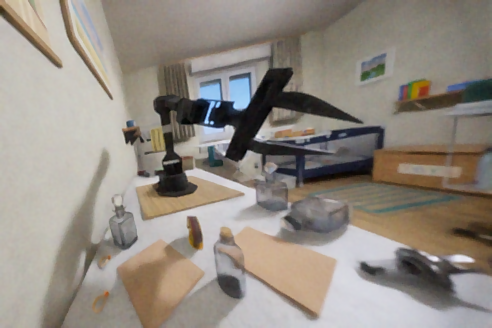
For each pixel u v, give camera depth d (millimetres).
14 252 163
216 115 262
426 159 1377
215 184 616
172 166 610
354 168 1868
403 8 1544
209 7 1467
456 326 131
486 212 1019
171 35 1747
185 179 599
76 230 291
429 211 1122
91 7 814
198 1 1382
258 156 2524
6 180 168
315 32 2197
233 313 170
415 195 1334
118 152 863
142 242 333
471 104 736
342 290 173
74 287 255
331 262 203
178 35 1768
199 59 2189
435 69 1435
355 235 246
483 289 151
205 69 2209
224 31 1846
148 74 2363
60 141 290
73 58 429
